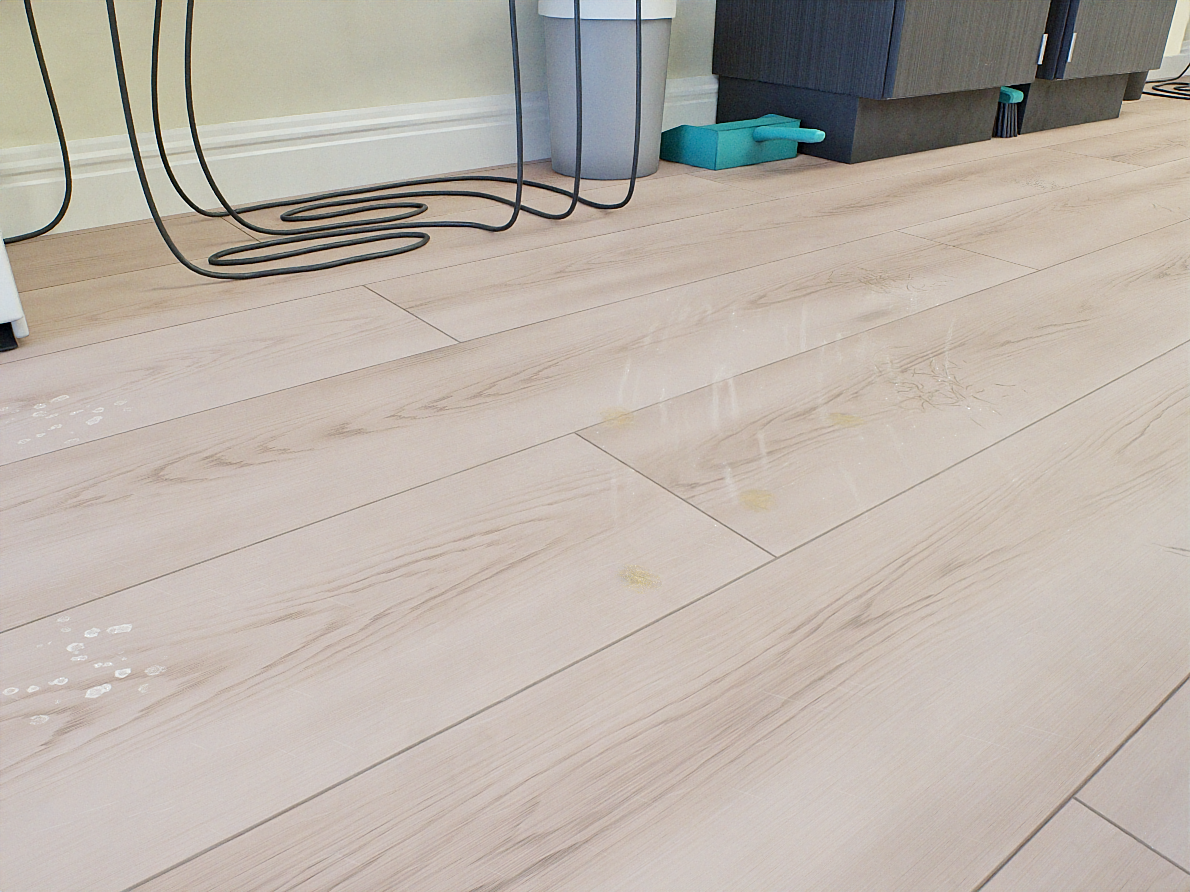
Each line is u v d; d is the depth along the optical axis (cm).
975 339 84.4
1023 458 64.7
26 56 104.2
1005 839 36.8
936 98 159.5
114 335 83.0
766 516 57.8
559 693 43.9
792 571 52.7
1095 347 83.2
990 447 66.0
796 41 152.3
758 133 146.6
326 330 84.4
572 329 85.1
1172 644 47.3
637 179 139.7
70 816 37.1
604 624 48.4
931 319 88.7
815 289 95.9
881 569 52.9
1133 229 119.8
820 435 67.4
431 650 46.5
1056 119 187.8
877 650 46.8
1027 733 41.8
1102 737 41.6
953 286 97.6
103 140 112.2
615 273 99.7
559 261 103.2
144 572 51.8
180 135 117.4
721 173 144.3
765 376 76.4
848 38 144.5
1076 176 148.0
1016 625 48.6
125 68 111.1
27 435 66.0
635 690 44.2
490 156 146.2
